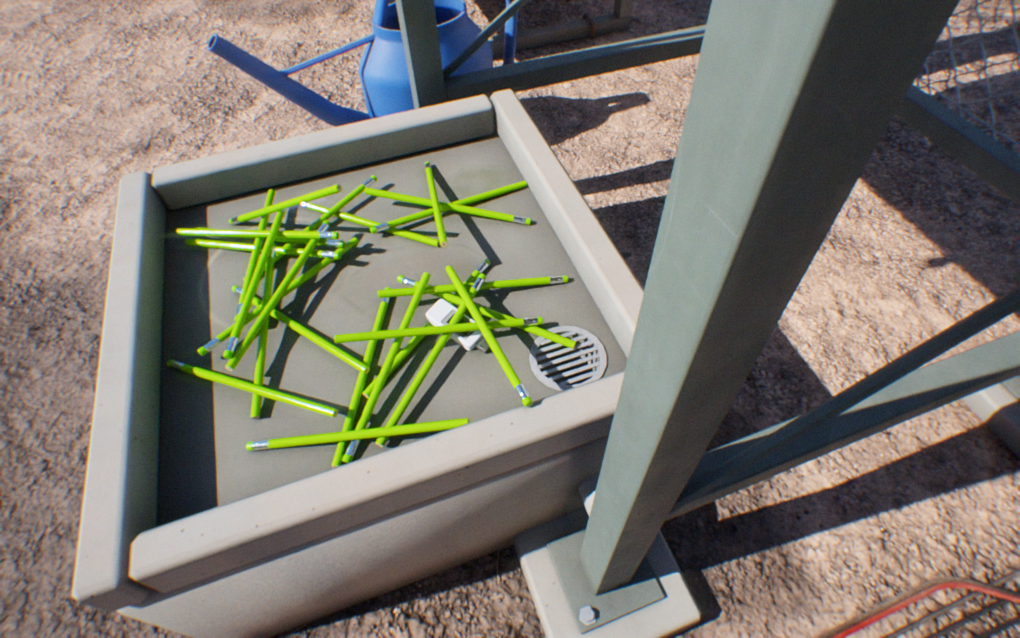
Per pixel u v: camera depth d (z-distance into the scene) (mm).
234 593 452
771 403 723
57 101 1175
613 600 554
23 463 685
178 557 385
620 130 1084
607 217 937
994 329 790
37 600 592
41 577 606
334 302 577
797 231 177
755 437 449
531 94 1164
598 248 556
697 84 165
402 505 439
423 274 555
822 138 147
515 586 595
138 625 576
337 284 591
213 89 1195
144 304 530
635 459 317
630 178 997
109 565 381
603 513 423
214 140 1084
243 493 456
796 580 595
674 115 1113
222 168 647
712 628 568
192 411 502
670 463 312
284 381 520
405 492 423
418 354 537
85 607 587
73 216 957
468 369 526
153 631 572
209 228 646
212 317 567
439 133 712
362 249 622
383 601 588
